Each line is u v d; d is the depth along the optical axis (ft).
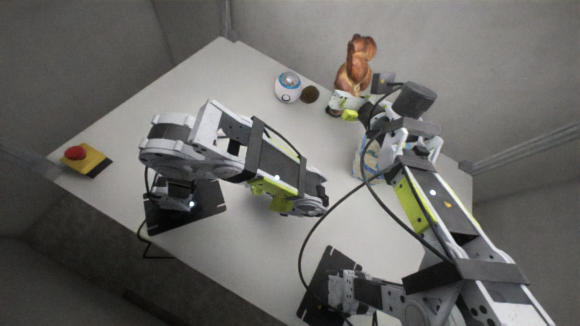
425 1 2.166
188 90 2.499
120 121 2.130
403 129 1.067
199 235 1.820
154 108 2.286
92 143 1.968
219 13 2.773
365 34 2.669
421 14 2.265
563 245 2.733
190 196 1.462
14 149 1.509
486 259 0.758
